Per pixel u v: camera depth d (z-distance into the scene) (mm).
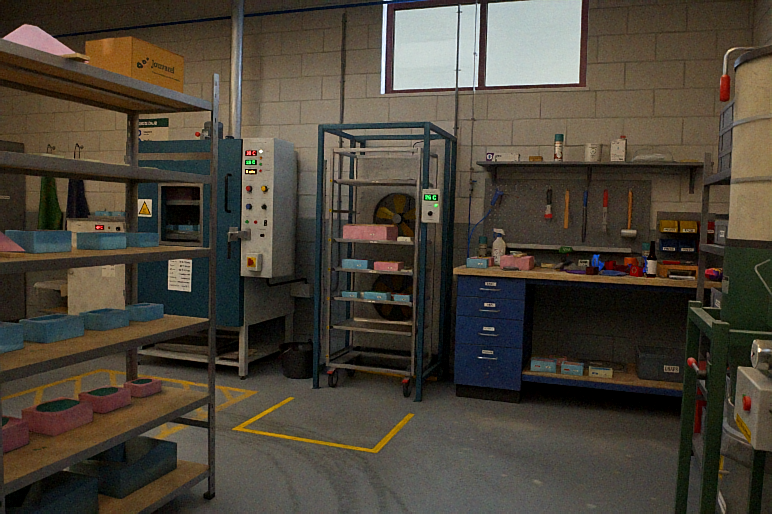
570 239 4532
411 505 2609
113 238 2274
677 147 4285
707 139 4220
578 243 4514
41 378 4347
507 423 3713
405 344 4762
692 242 4248
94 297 5266
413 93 4883
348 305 4874
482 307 4119
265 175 4280
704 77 4206
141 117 5756
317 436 3404
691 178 4260
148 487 2382
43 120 6160
